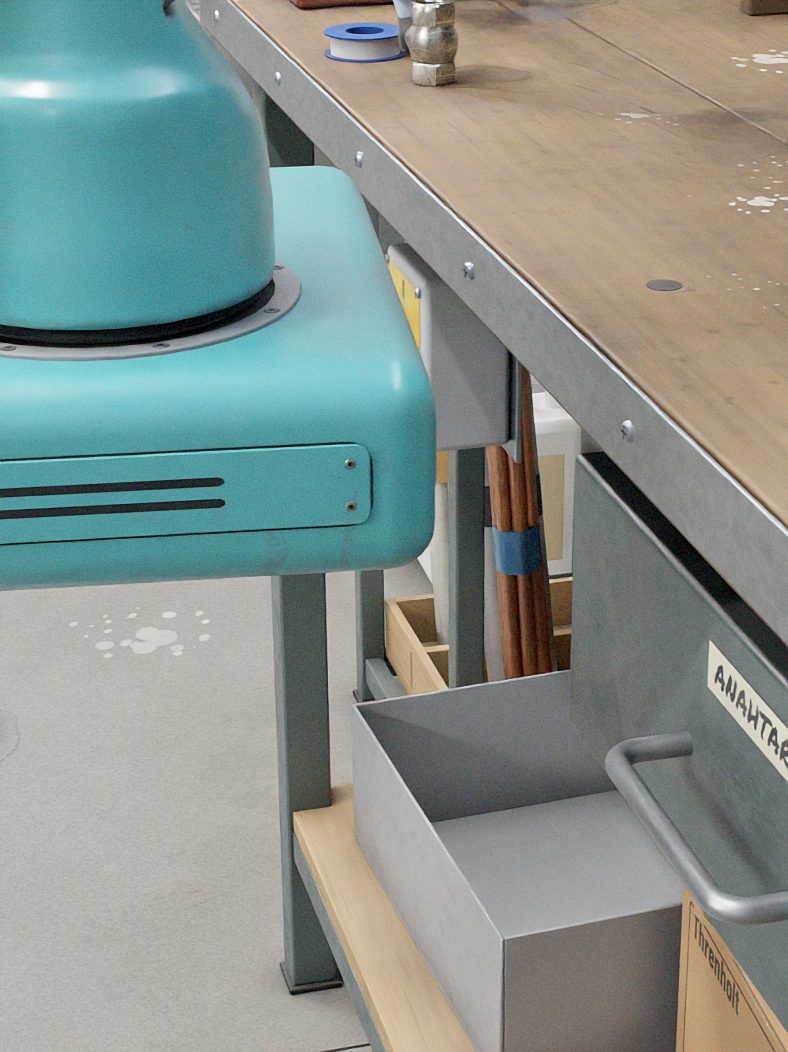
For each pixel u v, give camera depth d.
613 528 0.967
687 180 1.132
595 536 0.992
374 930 1.776
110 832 2.274
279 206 0.953
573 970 1.566
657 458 0.843
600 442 0.905
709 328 0.918
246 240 0.801
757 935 0.855
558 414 2.753
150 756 2.416
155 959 2.068
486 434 1.299
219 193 0.783
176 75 0.762
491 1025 1.585
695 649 0.886
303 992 2.016
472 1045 1.639
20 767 2.397
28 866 2.216
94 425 0.755
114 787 2.356
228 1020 1.981
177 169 0.768
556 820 1.919
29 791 2.350
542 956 1.553
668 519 0.847
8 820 2.297
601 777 1.955
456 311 1.264
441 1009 1.679
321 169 1.009
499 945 1.541
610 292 0.964
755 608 0.765
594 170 1.152
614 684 0.989
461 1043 1.641
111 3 0.746
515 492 2.097
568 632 2.413
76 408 0.754
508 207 1.089
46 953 2.078
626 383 0.867
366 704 1.852
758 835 0.842
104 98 0.750
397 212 1.190
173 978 2.040
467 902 1.602
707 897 0.796
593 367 0.903
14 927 2.118
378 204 1.229
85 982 2.036
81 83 0.751
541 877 1.837
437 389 1.280
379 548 0.785
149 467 0.761
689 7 1.556
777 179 1.132
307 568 0.789
